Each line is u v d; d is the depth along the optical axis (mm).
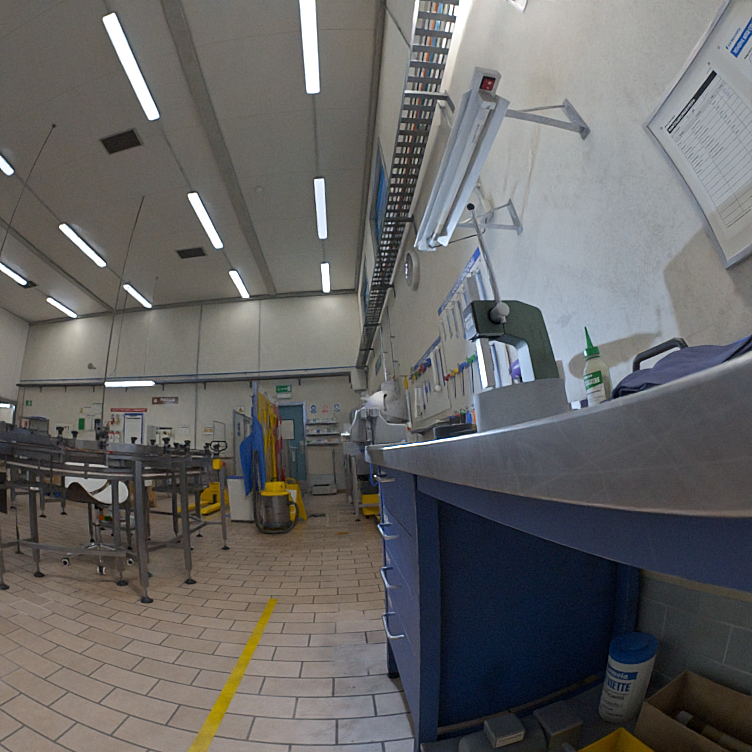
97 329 8615
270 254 6989
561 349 951
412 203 2656
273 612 1466
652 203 502
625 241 617
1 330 7372
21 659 549
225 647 1063
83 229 5241
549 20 593
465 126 689
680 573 71
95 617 1080
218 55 2783
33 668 536
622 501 80
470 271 1613
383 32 2605
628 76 432
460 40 1191
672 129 371
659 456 67
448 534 586
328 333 8467
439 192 934
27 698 381
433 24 1121
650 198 504
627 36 371
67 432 7658
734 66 160
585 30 485
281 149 4345
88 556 1942
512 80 916
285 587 1844
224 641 1115
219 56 2799
